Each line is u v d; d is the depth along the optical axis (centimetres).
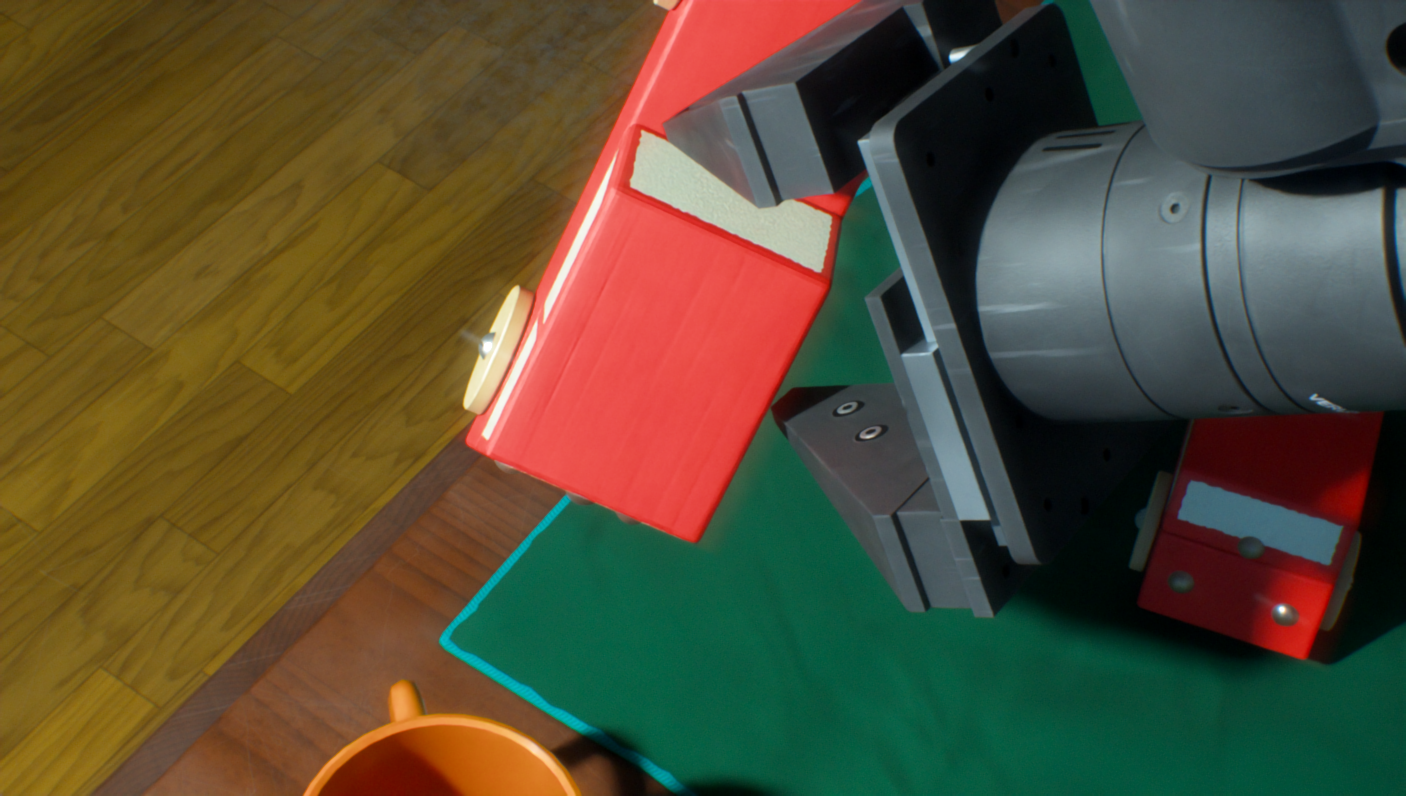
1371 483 81.7
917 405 46.3
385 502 170.6
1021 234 44.3
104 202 189.3
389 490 171.3
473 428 60.0
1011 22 47.5
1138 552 76.4
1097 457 48.5
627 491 55.8
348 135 196.0
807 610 76.8
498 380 57.6
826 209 56.0
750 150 45.7
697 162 51.7
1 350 178.3
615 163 54.3
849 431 53.8
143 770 74.8
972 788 72.7
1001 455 45.7
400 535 81.5
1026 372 45.0
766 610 76.7
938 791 72.5
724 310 54.3
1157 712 74.9
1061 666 75.9
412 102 199.1
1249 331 41.3
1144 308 42.5
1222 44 36.9
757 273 54.0
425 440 174.6
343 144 195.3
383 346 180.6
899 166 43.5
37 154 192.6
